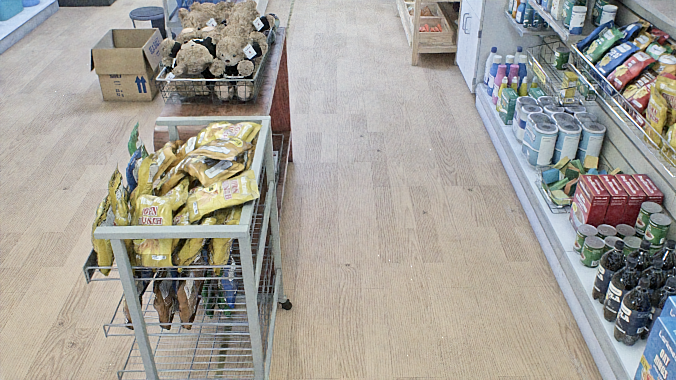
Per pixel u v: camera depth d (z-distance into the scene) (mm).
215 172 1687
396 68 4674
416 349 2283
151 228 1483
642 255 2145
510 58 3714
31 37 5346
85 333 2362
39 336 2350
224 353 2269
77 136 3756
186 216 1575
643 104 2128
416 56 4679
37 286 2593
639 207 2474
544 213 2752
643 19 2635
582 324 2337
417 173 3358
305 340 2324
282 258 2742
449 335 2341
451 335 2341
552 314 2433
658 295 1998
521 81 3766
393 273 2650
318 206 3091
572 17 2710
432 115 3974
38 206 3107
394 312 2448
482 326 2380
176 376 2183
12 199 3164
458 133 3757
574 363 2221
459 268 2675
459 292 2545
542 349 2279
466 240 2845
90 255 1607
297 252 2777
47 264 2717
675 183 2381
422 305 2481
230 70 2204
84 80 4512
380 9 5995
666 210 2459
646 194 2453
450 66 4702
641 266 2145
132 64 4026
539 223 2823
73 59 4882
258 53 2315
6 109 4093
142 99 4189
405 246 2810
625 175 2574
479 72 3992
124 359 2251
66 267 2698
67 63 4808
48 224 2974
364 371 2196
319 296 2530
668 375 1743
